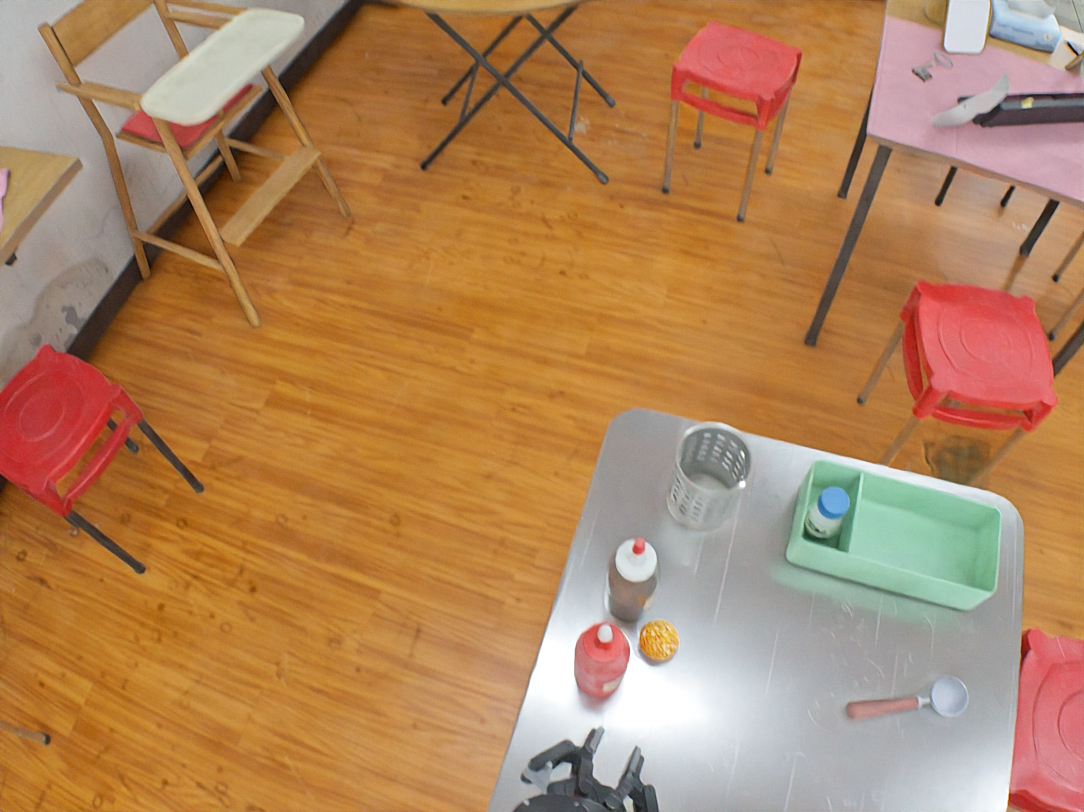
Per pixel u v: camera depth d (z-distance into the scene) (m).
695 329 2.111
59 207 1.906
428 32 2.929
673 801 0.846
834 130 2.535
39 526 1.876
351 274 2.267
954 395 1.443
